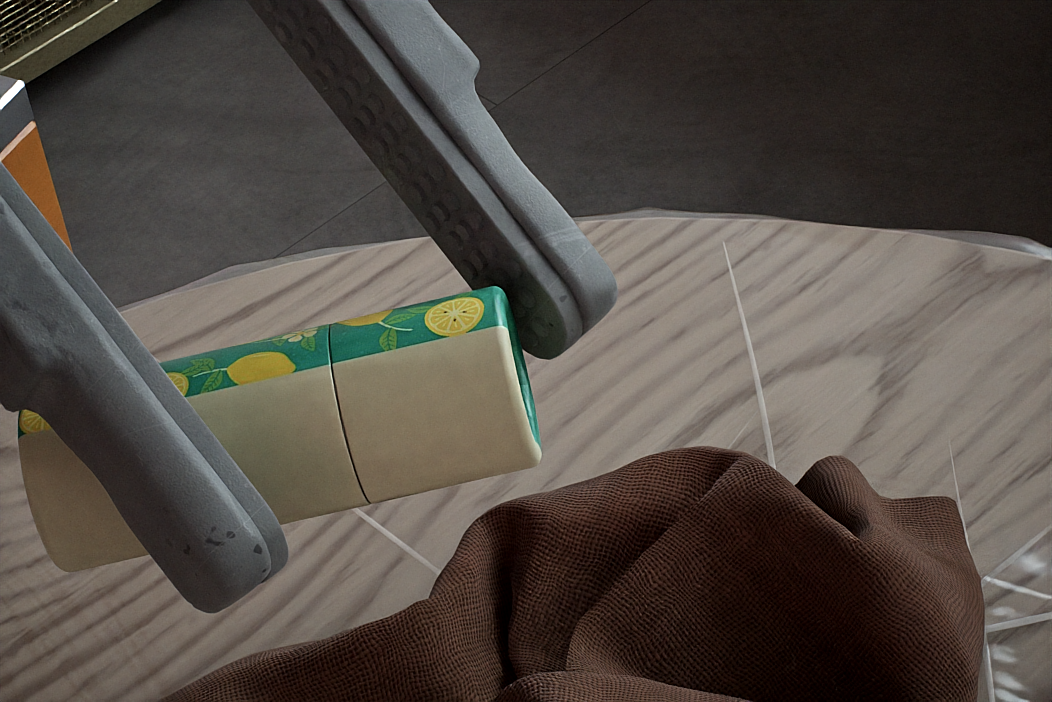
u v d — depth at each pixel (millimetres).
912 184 1963
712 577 670
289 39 423
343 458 398
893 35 2082
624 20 2131
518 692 622
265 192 2036
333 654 663
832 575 658
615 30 2124
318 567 721
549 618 677
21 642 715
